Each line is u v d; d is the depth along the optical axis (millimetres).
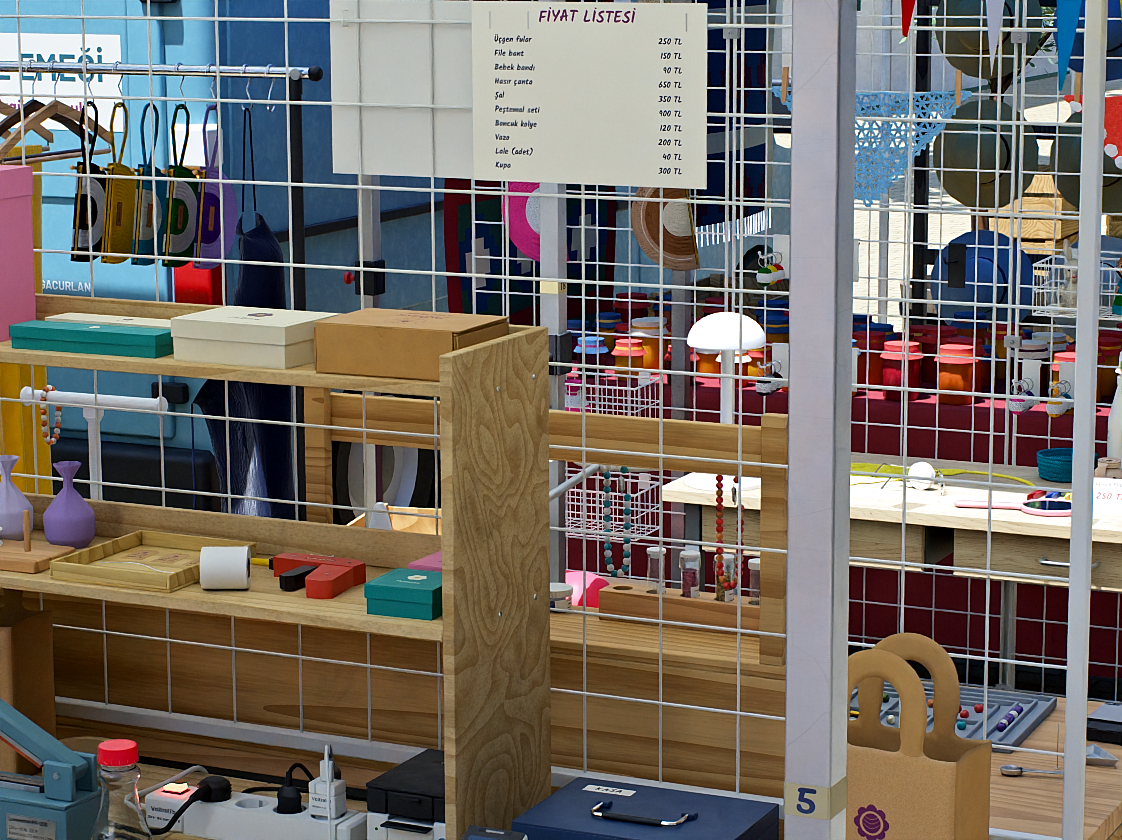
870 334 6374
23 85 7079
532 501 3219
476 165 3302
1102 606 6012
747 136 8438
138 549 3449
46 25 7019
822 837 2223
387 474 7870
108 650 3715
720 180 8313
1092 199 2981
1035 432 6036
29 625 3527
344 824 3217
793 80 2130
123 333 3307
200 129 6880
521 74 3257
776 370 5764
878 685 3051
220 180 3468
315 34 7289
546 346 3223
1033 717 3756
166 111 6939
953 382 6165
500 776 3196
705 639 3413
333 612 3147
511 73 3262
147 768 3573
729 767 3338
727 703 3325
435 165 3340
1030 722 3708
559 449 3389
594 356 6549
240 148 7003
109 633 3656
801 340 2162
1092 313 3001
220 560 3233
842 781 2237
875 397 6285
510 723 3210
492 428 3114
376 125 3367
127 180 6142
